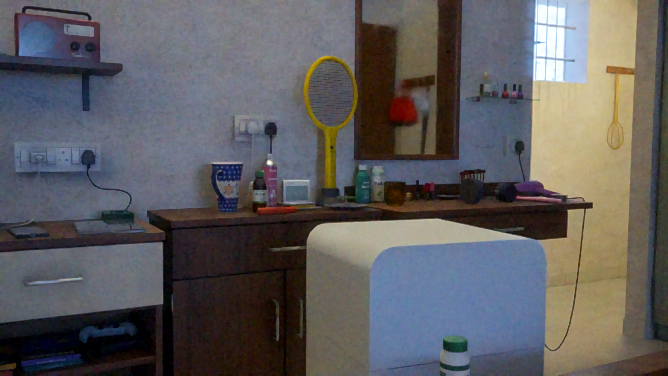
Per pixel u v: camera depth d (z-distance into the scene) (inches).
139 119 76.34
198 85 79.64
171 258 67.31
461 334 46.81
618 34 184.14
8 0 68.82
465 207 84.04
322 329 53.13
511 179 107.17
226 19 80.91
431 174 98.71
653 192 126.34
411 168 96.74
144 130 76.71
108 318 75.17
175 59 78.03
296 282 74.41
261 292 72.27
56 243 58.19
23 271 57.07
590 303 157.73
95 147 72.94
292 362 74.81
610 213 187.35
